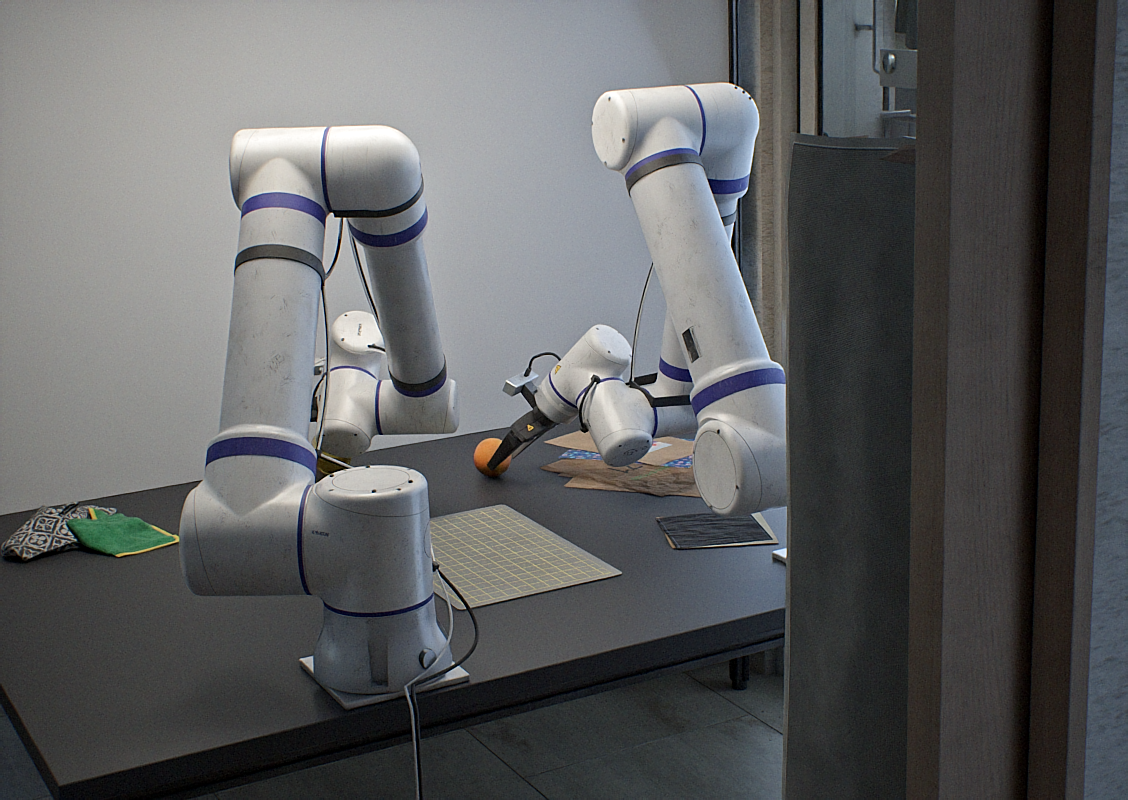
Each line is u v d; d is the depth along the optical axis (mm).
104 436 3388
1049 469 1186
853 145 1657
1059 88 1125
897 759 1737
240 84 3375
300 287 2603
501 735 4024
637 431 3169
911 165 1583
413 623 2451
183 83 3322
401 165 2676
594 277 3842
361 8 3460
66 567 3023
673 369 3213
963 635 1204
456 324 3703
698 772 3811
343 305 3571
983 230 1139
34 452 3330
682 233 2837
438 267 3656
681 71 3840
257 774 2361
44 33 3182
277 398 2518
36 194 3234
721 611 2720
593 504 3264
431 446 3685
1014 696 1241
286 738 2359
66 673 2570
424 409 3090
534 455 3594
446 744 3988
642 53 3785
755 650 2731
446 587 2857
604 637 2634
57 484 3364
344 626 2442
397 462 3578
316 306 2630
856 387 1678
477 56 3601
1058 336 1159
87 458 3381
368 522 2392
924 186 1141
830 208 1679
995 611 1215
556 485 3388
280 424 2505
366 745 2433
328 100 3467
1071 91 1116
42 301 3279
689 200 2854
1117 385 1168
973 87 1110
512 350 3781
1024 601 1226
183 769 2296
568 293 3818
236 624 2737
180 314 3411
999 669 1228
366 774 3855
